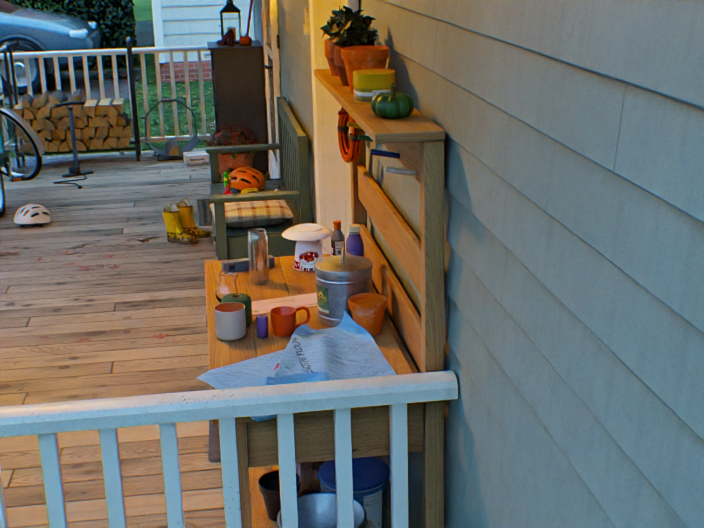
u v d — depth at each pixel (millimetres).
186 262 6290
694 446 1167
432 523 2471
